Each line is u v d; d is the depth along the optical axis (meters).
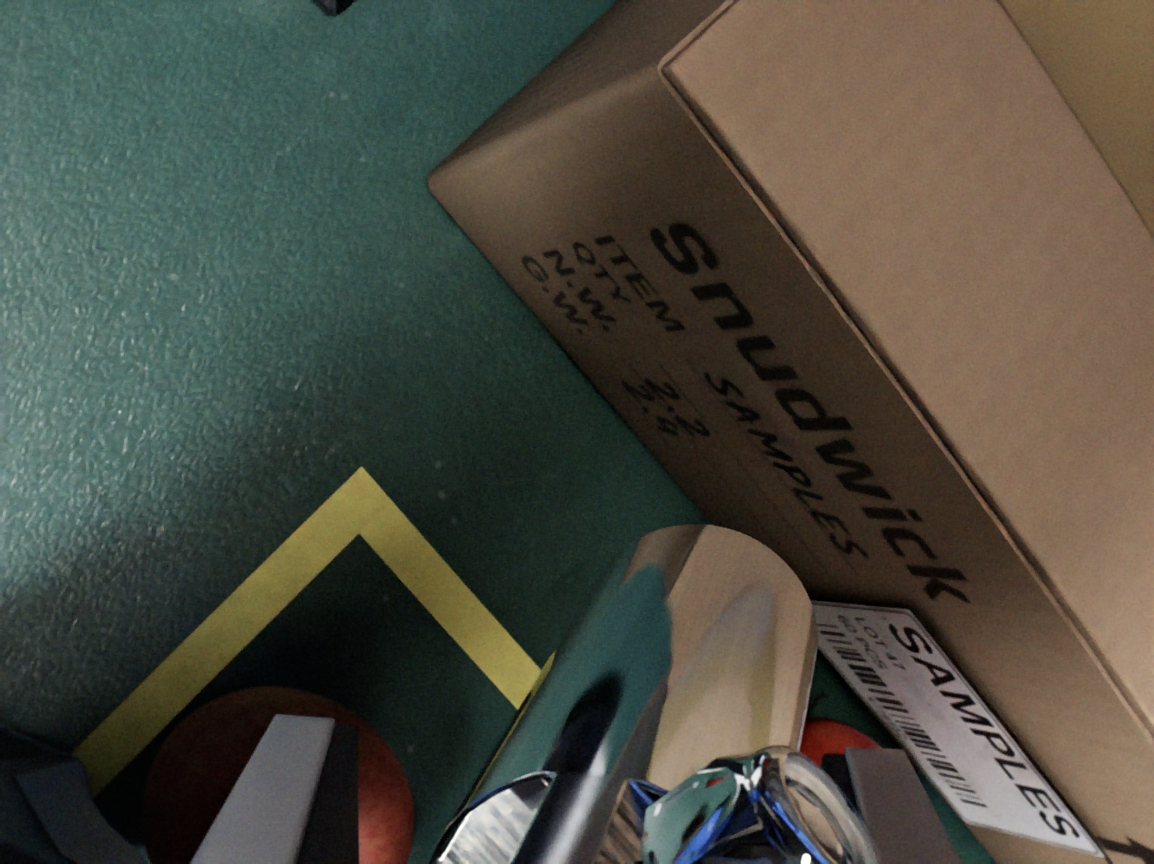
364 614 0.405
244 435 0.391
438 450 0.415
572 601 0.432
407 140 0.412
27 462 0.367
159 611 0.381
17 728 0.364
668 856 0.104
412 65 0.412
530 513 0.426
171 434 0.383
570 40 0.433
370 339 0.407
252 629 0.391
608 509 0.437
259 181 0.394
